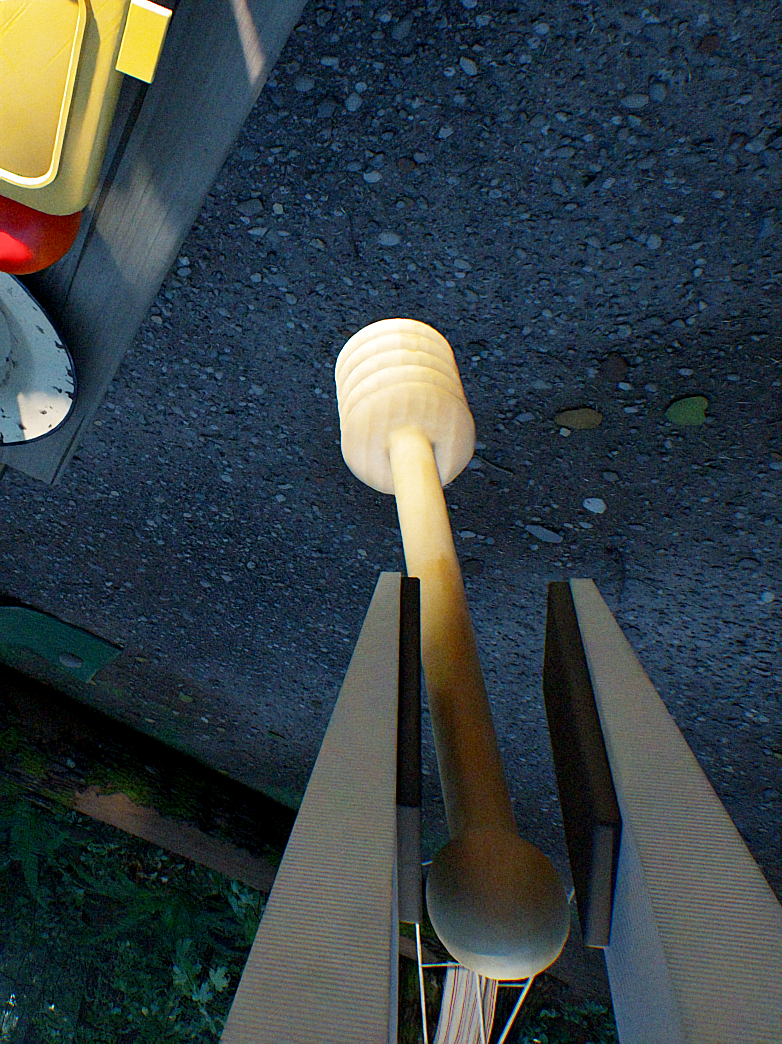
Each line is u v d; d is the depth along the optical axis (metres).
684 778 0.078
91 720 4.163
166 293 1.761
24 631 3.622
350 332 1.673
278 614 2.726
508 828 0.097
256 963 0.068
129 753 4.143
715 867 0.071
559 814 3.212
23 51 0.363
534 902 0.088
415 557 0.133
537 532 1.946
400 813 0.083
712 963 0.064
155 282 0.532
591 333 1.481
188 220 0.484
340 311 1.642
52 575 3.100
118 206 0.493
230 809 4.220
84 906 10.068
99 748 4.098
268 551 2.434
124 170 0.471
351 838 0.077
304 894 0.073
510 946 0.088
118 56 0.350
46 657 3.748
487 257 1.435
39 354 0.600
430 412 0.156
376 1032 0.063
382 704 0.091
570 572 2.027
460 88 1.233
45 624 3.473
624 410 1.591
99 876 7.124
